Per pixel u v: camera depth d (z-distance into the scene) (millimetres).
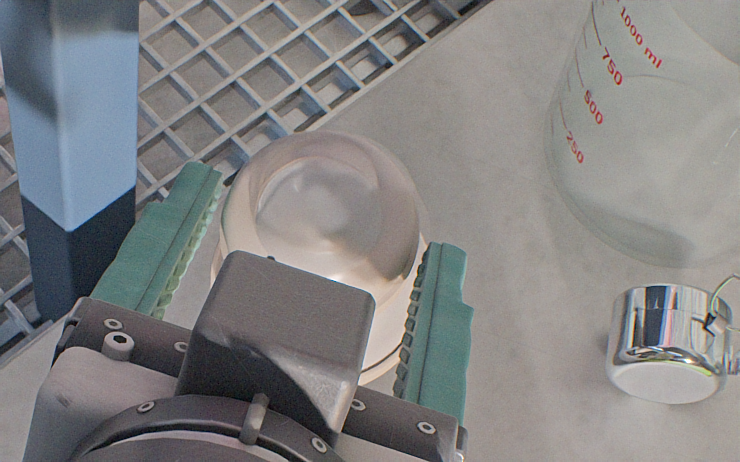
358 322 280
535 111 574
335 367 265
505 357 536
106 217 574
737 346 543
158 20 792
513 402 530
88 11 435
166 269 347
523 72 581
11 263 736
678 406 533
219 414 259
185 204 377
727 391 537
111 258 614
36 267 641
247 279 283
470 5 778
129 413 267
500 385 532
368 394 302
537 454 524
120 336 289
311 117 743
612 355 510
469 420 527
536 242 554
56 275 620
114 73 480
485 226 555
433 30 768
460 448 310
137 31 468
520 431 526
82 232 569
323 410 268
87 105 485
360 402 298
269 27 794
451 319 362
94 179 537
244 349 265
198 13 794
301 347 267
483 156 566
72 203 541
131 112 514
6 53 480
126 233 603
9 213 746
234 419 259
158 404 265
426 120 570
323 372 265
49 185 540
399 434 292
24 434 516
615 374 513
